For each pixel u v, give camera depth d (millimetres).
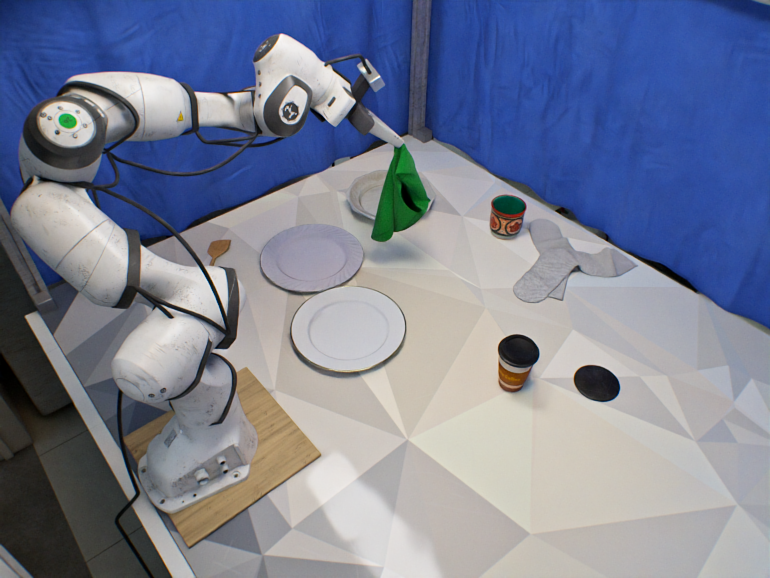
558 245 1637
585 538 1074
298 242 1651
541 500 1125
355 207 1719
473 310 1479
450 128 2001
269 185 1831
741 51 1230
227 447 1094
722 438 1224
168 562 1042
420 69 1901
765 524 1095
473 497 1128
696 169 1417
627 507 1117
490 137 1860
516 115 1751
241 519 1095
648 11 1329
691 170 1425
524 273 1577
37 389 1952
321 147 1860
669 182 1469
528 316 1466
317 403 1278
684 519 1101
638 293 1526
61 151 844
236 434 1106
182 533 1066
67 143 846
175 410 1043
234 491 1124
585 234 1696
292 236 1653
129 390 873
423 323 1446
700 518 1103
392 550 1056
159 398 888
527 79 1667
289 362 1357
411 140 2057
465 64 1827
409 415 1258
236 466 1144
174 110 1007
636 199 1551
